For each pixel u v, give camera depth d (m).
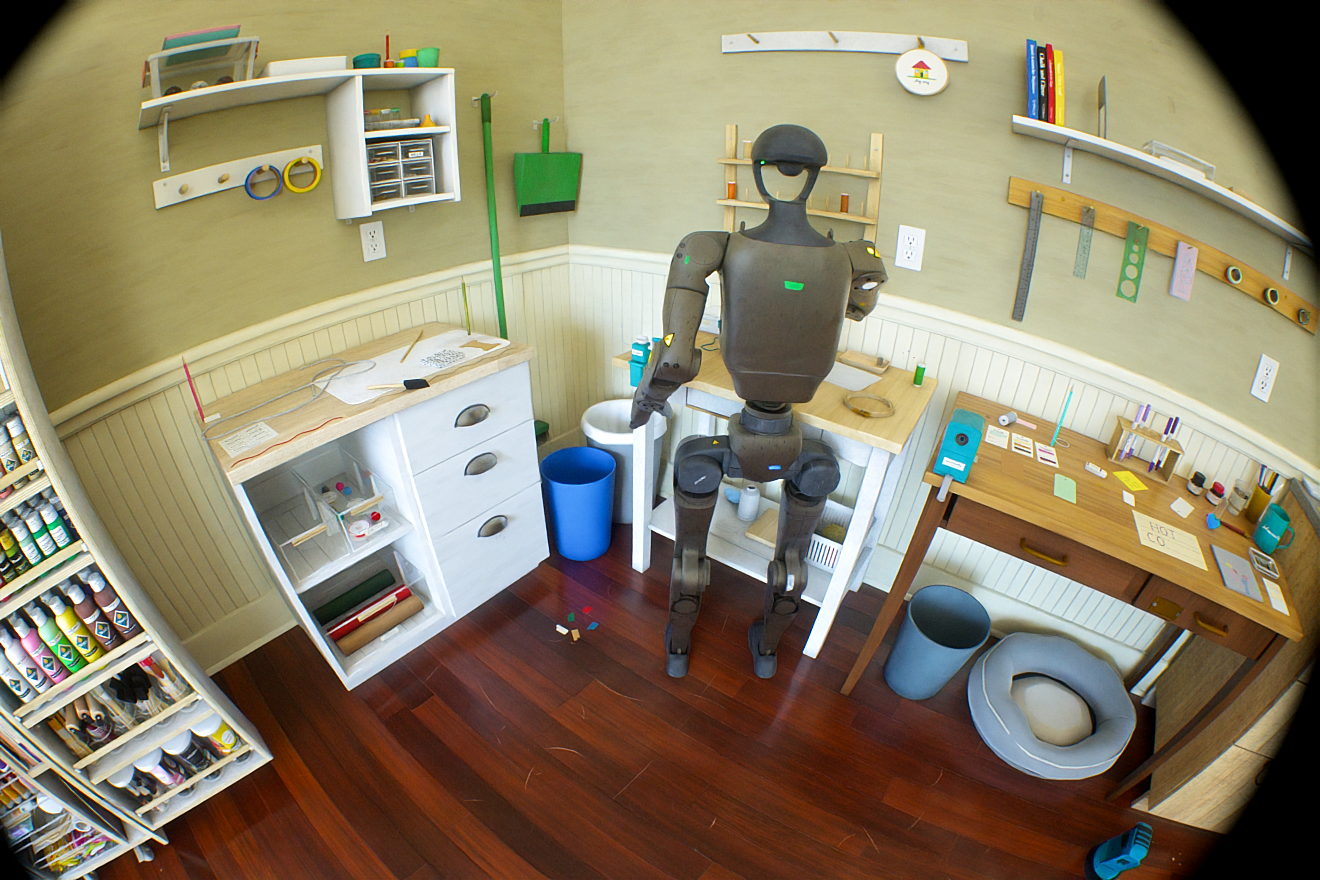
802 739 1.127
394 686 1.278
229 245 0.965
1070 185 0.753
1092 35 0.493
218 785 0.809
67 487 0.503
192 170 0.805
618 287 1.770
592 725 1.200
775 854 0.865
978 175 0.898
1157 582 0.578
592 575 1.682
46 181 0.515
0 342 0.348
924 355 1.207
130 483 0.941
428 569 1.302
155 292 0.860
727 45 1.089
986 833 0.788
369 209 1.045
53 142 0.482
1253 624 0.408
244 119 0.840
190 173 0.794
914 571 0.954
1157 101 0.471
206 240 0.913
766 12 0.979
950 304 1.100
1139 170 0.605
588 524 1.639
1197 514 0.650
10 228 0.485
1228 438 0.650
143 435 0.944
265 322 1.105
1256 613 0.394
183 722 0.733
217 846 0.750
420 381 1.021
